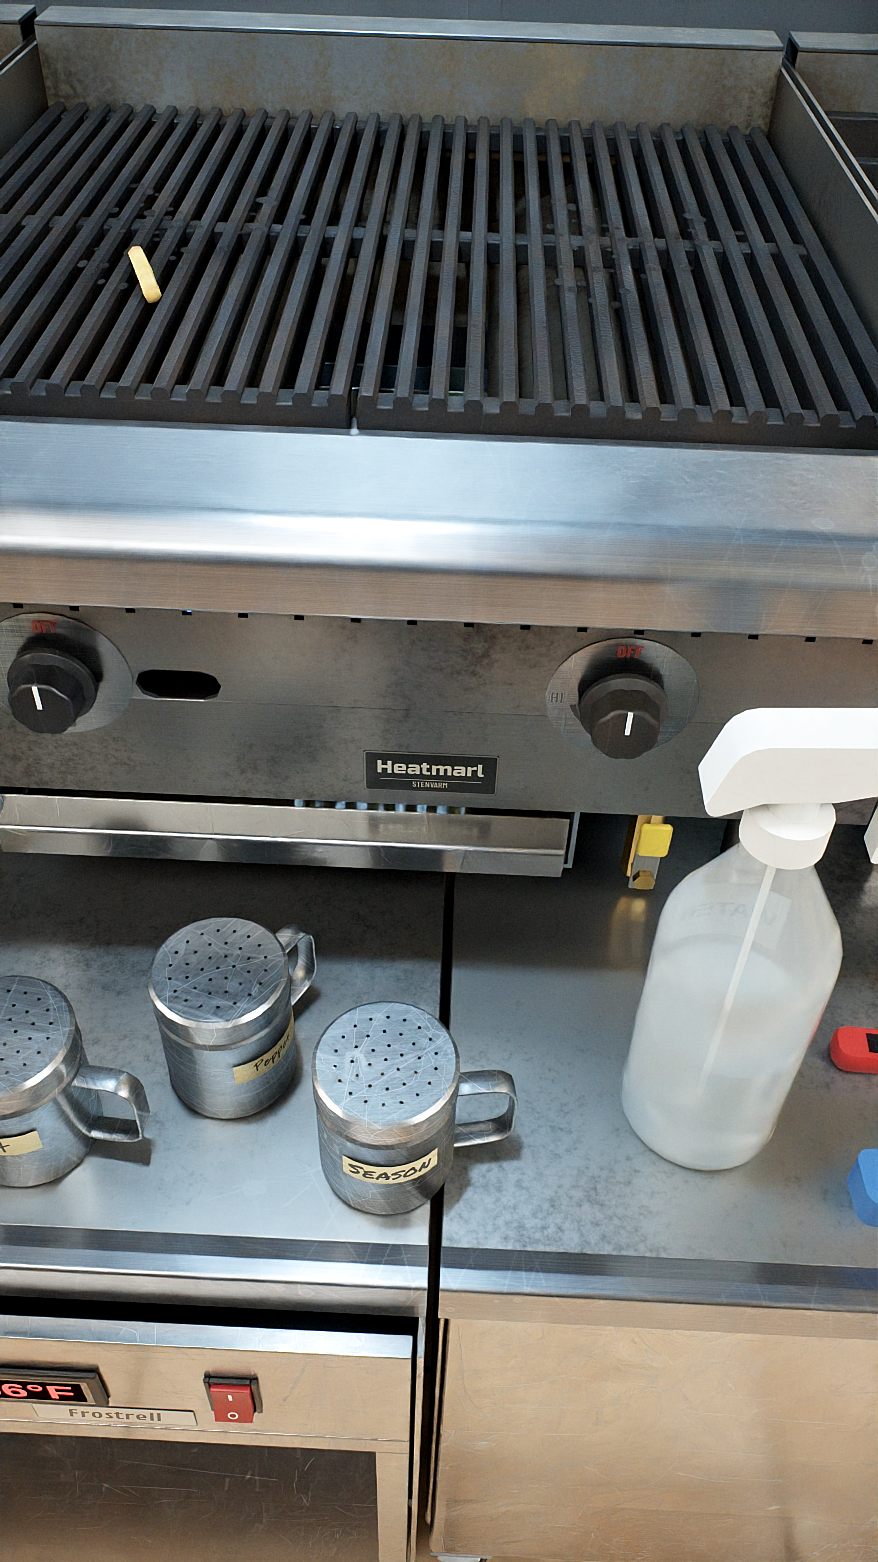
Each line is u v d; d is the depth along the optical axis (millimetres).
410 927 757
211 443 573
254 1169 637
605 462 568
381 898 774
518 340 847
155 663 632
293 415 647
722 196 923
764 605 533
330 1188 630
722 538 526
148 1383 635
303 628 612
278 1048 637
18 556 532
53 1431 694
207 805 697
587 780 677
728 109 996
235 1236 610
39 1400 648
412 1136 569
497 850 683
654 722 607
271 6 1126
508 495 545
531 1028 705
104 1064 681
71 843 691
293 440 577
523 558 526
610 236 822
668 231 823
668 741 653
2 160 898
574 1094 674
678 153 945
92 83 1003
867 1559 897
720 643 608
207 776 687
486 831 689
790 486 556
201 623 613
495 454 571
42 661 617
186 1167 637
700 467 567
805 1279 597
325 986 723
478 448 575
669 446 642
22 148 923
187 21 979
